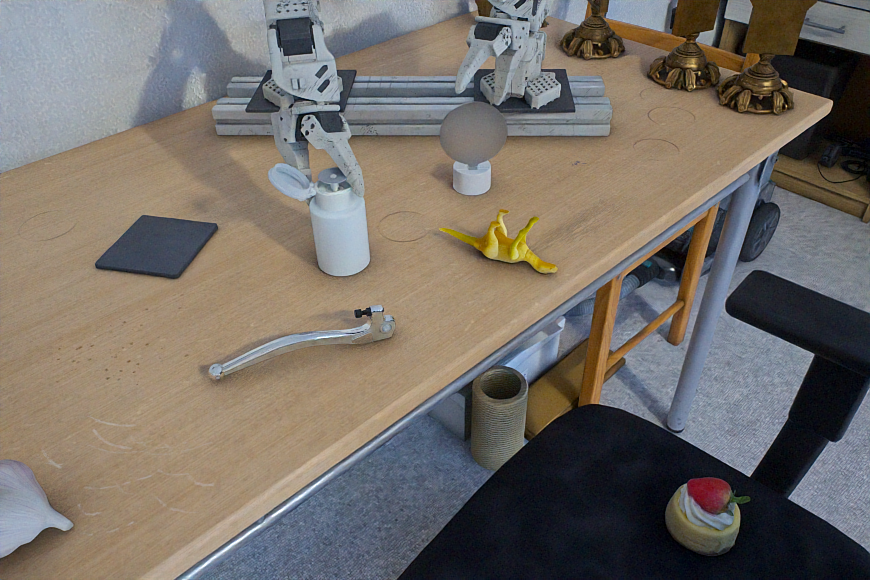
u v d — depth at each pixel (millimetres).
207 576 1280
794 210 2153
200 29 1060
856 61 2089
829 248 2000
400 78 1048
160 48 1032
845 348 737
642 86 1102
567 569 785
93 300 727
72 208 865
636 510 839
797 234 2056
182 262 763
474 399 1352
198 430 591
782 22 976
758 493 858
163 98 1070
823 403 812
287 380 633
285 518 1368
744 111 1021
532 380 1611
